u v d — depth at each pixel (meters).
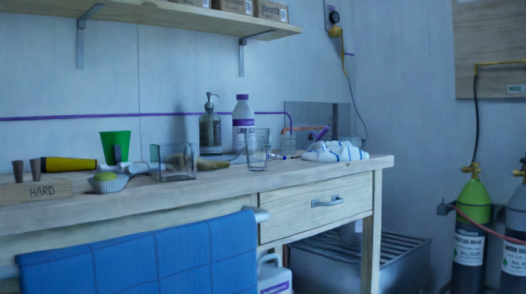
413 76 1.745
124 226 0.680
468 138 1.572
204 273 0.675
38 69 1.017
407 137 1.798
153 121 1.267
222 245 0.696
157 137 1.280
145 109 1.245
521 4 1.320
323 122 1.819
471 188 1.441
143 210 0.669
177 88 1.319
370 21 1.890
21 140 0.999
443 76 1.633
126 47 1.188
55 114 1.058
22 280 0.469
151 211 0.680
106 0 0.925
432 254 1.734
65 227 0.610
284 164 1.048
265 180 0.855
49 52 1.034
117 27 1.163
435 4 1.620
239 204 0.852
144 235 0.605
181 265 0.645
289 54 1.664
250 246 0.739
